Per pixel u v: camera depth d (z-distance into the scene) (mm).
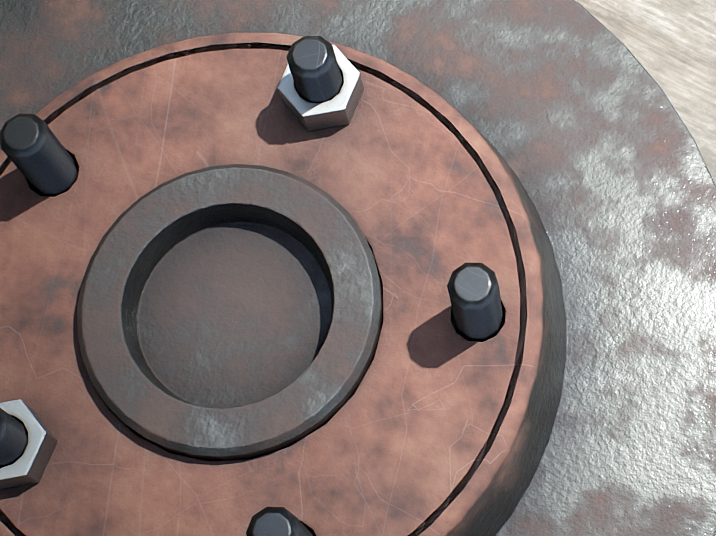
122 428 462
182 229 482
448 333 471
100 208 485
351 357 462
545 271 486
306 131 493
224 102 496
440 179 487
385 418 462
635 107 527
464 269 446
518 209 484
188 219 479
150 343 475
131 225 476
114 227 476
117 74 500
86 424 463
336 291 468
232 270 482
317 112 482
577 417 492
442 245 480
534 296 474
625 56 533
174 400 458
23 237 482
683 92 583
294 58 468
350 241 473
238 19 539
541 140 523
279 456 459
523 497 484
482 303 444
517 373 466
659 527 481
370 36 536
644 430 491
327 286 480
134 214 477
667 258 509
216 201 478
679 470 487
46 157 467
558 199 516
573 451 489
